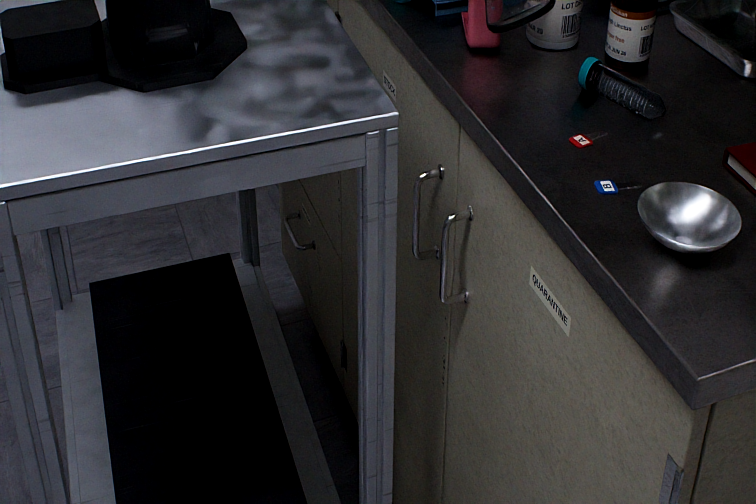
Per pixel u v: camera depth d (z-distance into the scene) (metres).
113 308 1.981
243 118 1.091
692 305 0.878
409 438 1.629
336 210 1.831
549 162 1.063
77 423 1.886
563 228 0.981
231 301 2.000
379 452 1.352
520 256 1.111
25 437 1.133
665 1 1.380
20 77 1.134
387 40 1.413
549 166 1.057
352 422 2.112
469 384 1.328
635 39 1.205
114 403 1.777
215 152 1.048
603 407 0.986
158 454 1.684
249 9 1.317
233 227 2.663
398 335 1.594
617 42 1.216
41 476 1.175
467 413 1.353
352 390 1.939
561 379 1.064
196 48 1.187
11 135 1.060
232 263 2.099
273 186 2.820
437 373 1.444
